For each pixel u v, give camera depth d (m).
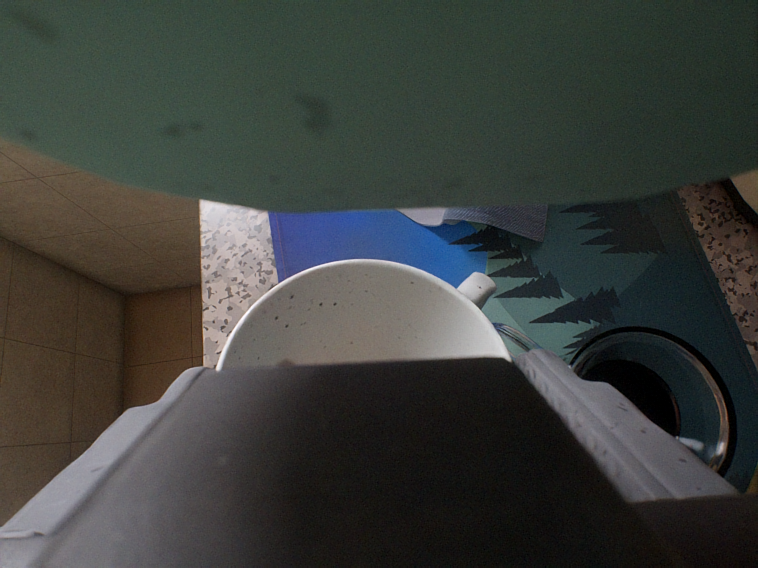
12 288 0.871
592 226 0.343
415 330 0.170
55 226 0.856
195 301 1.268
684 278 0.330
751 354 0.316
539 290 0.329
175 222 0.912
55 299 0.987
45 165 0.681
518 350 0.316
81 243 0.938
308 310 0.159
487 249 0.339
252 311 0.136
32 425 0.871
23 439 0.844
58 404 0.950
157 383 1.202
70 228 0.872
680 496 0.069
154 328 1.247
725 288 0.330
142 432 0.095
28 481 0.841
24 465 0.838
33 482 0.853
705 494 0.069
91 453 0.089
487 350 0.146
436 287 0.151
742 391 0.306
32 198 0.758
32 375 0.890
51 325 0.963
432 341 0.168
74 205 0.797
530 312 0.324
